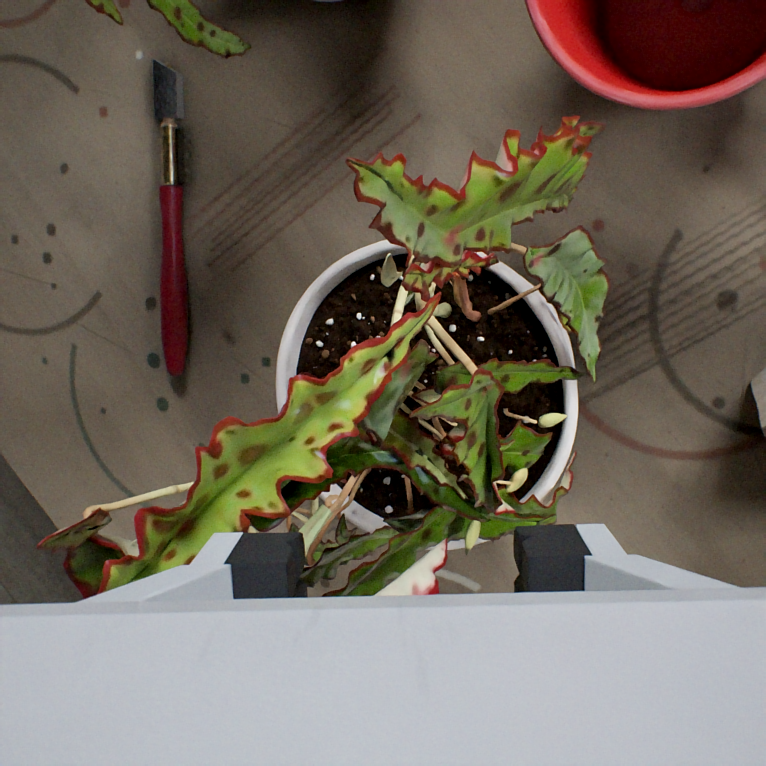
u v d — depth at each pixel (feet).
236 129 1.402
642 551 1.284
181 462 1.586
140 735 0.190
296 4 1.319
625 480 1.272
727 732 0.184
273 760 0.179
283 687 0.209
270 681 0.212
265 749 0.183
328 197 1.363
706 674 0.209
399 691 0.205
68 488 1.709
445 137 1.271
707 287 1.173
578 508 1.308
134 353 1.576
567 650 0.223
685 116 1.141
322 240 1.383
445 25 1.238
